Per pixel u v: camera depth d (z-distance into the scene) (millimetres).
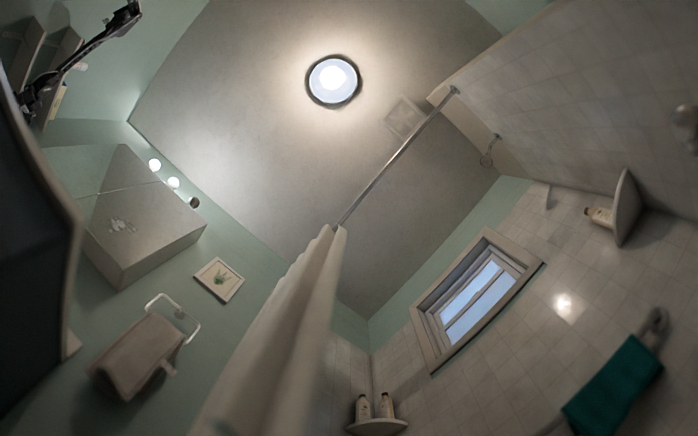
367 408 1160
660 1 167
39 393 303
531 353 805
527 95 862
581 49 471
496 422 713
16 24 358
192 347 889
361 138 1849
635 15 250
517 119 1073
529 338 858
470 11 1608
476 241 1627
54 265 313
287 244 2021
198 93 1758
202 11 1594
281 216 1973
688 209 436
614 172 728
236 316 1214
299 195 1939
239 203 1951
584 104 630
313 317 579
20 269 220
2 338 184
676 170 419
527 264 1123
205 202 1839
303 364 427
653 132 433
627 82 412
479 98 1193
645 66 324
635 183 647
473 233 1736
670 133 373
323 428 973
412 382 1228
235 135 1838
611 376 441
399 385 1287
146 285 935
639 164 571
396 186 1923
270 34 1668
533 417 616
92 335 586
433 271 1858
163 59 1661
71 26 717
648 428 275
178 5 1350
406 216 1972
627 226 686
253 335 680
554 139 944
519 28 668
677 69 240
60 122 1039
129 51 1285
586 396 466
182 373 765
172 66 1696
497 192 1792
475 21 1627
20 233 226
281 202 1950
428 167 1891
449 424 863
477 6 1552
